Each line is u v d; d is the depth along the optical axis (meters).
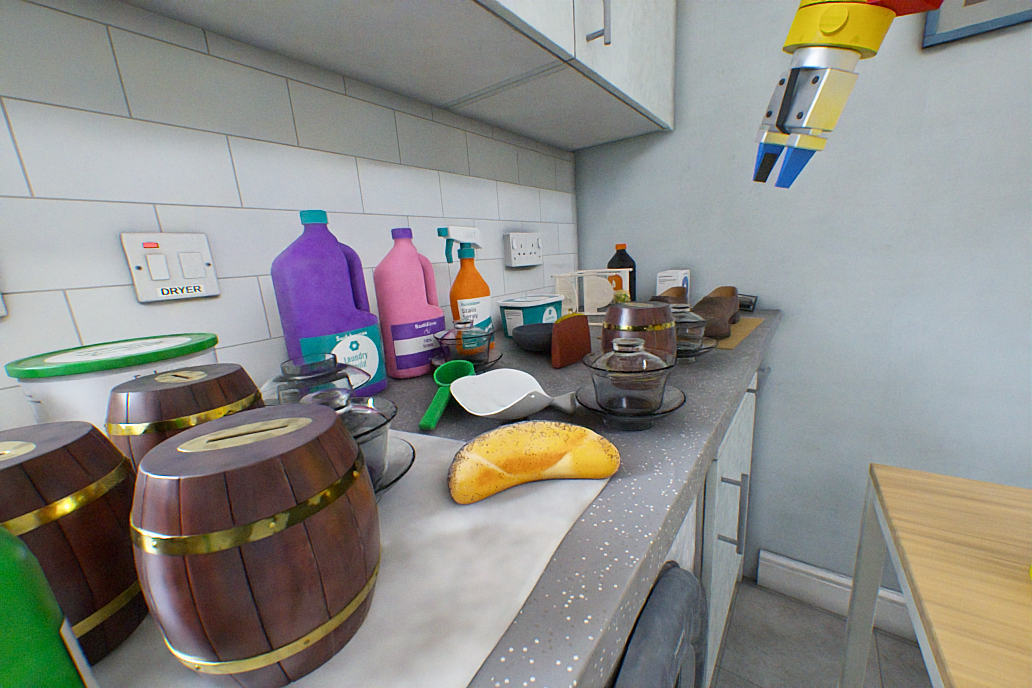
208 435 0.198
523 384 0.559
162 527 0.158
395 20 0.543
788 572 1.235
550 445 0.334
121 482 0.216
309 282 0.508
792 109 0.385
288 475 0.172
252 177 0.595
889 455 1.040
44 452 0.189
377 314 0.785
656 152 1.196
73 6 0.443
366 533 0.204
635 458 0.373
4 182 0.416
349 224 0.723
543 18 0.603
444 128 0.881
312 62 0.638
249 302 0.605
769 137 0.420
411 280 0.653
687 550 0.706
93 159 0.465
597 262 1.383
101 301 0.480
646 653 0.446
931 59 0.847
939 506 0.476
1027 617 0.335
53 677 0.115
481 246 0.806
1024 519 0.446
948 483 0.518
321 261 0.517
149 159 0.503
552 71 0.726
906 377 0.986
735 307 0.926
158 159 0.510
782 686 0.998
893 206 0.930
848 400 1.063
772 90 1.008
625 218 1.293
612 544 0.266
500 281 1.082
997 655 0.308
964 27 0.801
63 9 0.438
